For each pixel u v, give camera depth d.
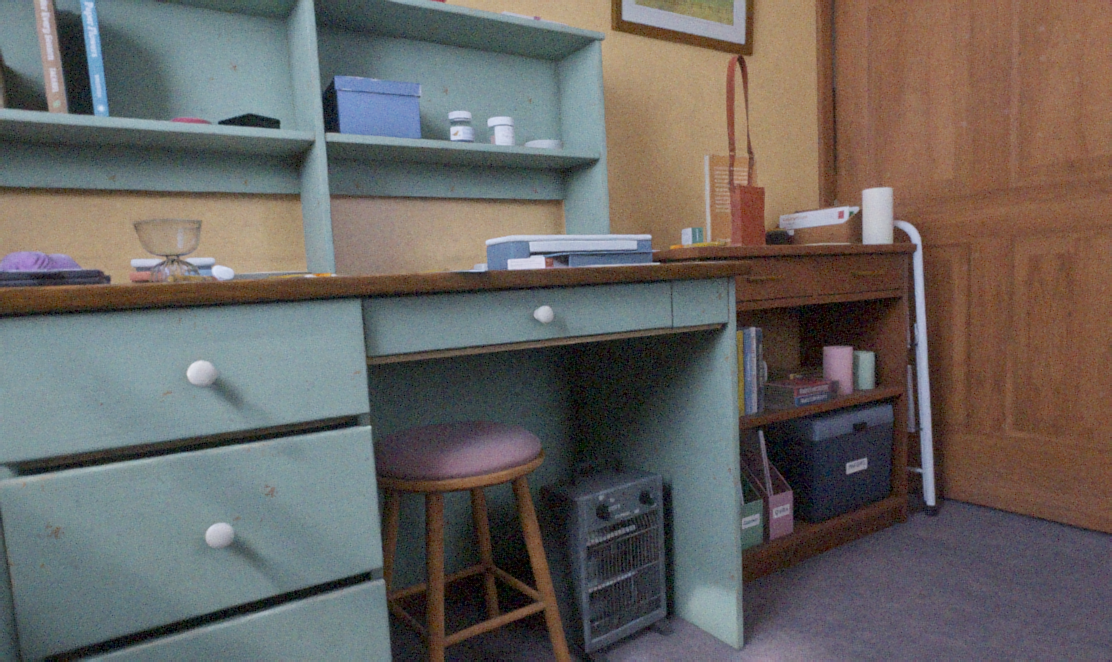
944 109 2.010
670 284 1.194
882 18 2.136
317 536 0.880
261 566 0.846
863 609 1.476
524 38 1.519
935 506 1.996
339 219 1.467
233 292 0.800
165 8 1.244
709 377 1.335
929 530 1.898
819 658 1.297
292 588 0.867
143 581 0.780
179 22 1.257
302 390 0.860
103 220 1.245
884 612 1.458
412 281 0.915
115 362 0.753
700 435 1.373
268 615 0.854
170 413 0.784
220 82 1.298
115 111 1.213
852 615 1.453
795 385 1.744
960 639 1.337
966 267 2.011
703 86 1.992
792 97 2.196
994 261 1.940
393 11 1.336
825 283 1.702
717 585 1.373
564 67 1.665
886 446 1.925
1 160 1.136
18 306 0.696
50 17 1.036
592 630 1.359
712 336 1.317
